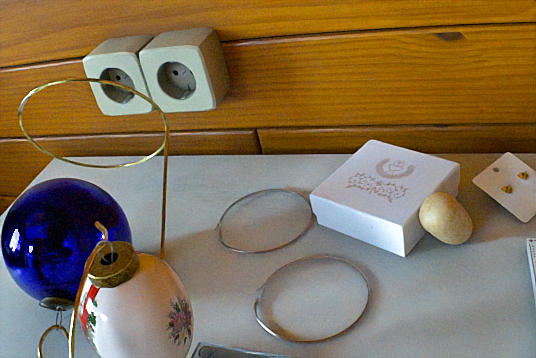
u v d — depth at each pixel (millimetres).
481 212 442
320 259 440
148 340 226
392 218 413
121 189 582
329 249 447
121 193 576
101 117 643
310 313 398
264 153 605
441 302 380
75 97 638
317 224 474
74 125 664
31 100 662
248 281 437
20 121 475
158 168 599
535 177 447
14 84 655
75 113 652
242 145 607
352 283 413
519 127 501
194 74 524
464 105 505
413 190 434
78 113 651
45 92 648
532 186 441
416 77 504
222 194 537
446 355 345
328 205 449
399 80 511
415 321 372
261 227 486
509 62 469
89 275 224
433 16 467
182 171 584
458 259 408
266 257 455
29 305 465
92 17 568
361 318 383
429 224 399
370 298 397
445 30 472
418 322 371
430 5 463
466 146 528
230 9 520
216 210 519
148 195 562
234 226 495
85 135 671
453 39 473
